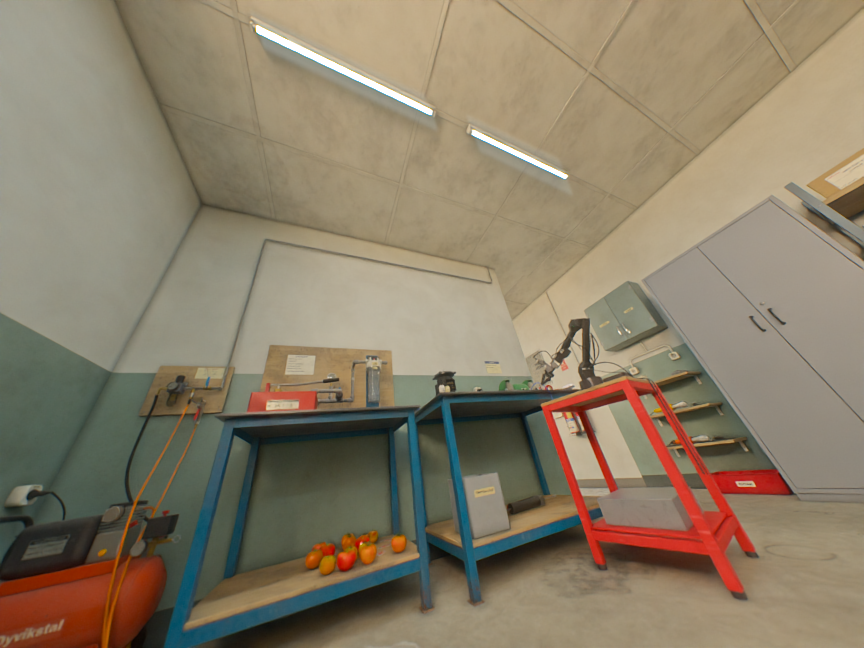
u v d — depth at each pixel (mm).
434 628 867
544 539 1571
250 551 1249
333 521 1430
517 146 2098
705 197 2317
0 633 742
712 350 1927
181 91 1552
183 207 1900
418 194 2341
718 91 1954
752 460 1961
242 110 1666
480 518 1174
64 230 1098
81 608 815
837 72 1727
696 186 2382
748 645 609
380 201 2348
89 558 904
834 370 1453
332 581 923
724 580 797
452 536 1234
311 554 1089
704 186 2329
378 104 1737
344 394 1805
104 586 862
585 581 1012
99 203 1246
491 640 765
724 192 2204
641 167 2417
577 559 1220
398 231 2666
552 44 1599
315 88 1623
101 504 1144
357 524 1465
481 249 3059
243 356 1678
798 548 1003
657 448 983
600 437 3067
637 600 843
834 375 1452
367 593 1216
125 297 1437
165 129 1657
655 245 2662
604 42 1625
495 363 2537
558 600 914
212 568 1176
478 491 1232
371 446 1705
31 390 1018
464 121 1893
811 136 1808
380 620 968
